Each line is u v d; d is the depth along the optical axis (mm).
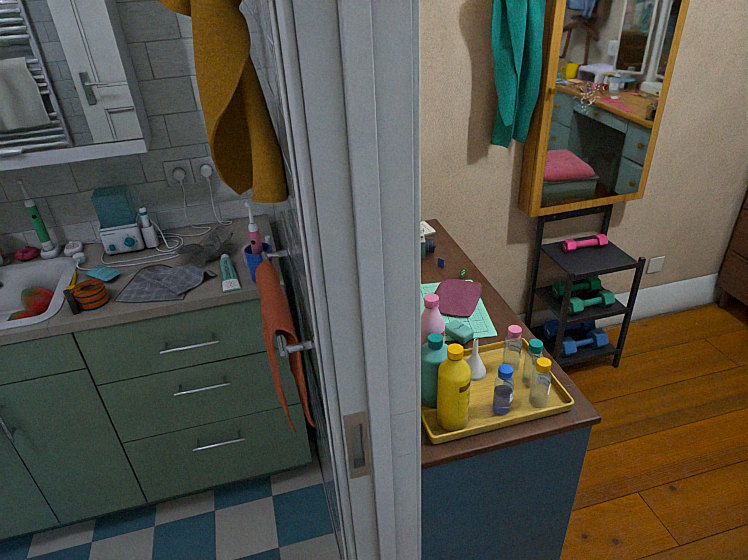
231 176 1109
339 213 654
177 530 1851
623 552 1714
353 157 609
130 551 1795
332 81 572
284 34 547
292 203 1011
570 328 2442
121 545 1815
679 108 2140
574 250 2200
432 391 1177
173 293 1509
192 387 1632
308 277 761
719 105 2183
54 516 1751
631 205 2332
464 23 1756
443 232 1904
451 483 1165
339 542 1658
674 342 2538
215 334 1556
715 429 2102
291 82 569
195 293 1506
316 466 2045
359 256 678
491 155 2030
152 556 1778
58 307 1472
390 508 966
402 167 644
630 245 2451
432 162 1981
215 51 913
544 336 2463
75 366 1489
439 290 1581
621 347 2350
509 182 2112
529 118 1915
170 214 1828
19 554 1805
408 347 795
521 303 2460
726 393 2256
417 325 785
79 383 1520
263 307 1164
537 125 1923
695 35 1994
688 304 2743
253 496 1949
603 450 2045
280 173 1024
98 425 1611
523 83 1856
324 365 822
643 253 2498
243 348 1607
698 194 2399
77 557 1786
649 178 2282
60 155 1489
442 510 1208
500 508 1266
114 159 1691
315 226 661
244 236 1777
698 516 1804
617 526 1788
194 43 923
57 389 1512
